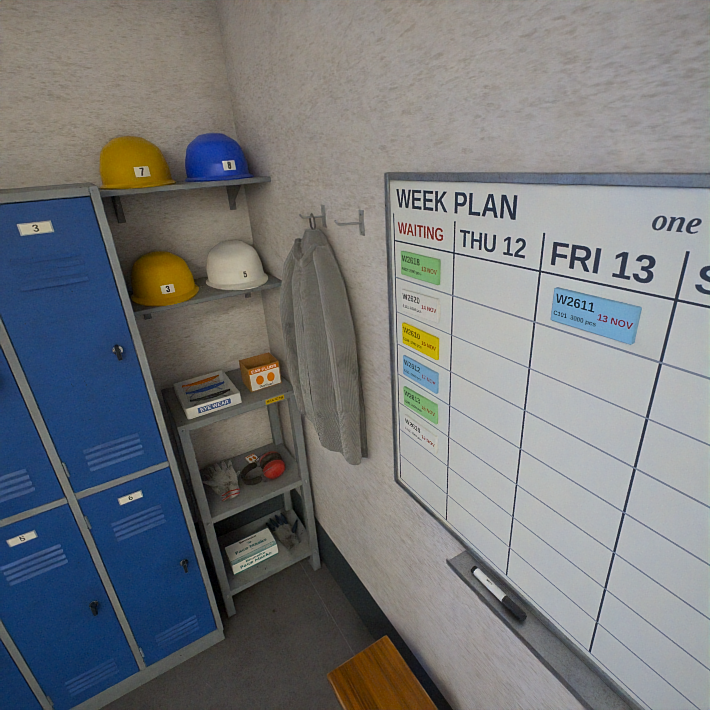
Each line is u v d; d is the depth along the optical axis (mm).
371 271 1090
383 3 810
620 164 536
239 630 1898
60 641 1464
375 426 1297
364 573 1716
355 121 982
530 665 955
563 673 772
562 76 567
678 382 532
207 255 1747
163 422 1404
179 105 1536
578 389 655
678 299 509
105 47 1385
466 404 889
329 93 1042
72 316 1180
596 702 730
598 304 585
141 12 1402
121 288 1219
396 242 948
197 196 1659
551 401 704
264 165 1501
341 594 2023
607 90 526
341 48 956
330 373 1293
